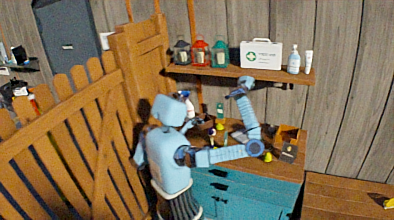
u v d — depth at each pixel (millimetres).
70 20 2190
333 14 1201
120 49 1315
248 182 1487
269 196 1474
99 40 2151
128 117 1546
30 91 3180
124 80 1417
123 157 1550
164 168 1157
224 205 1752
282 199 1436
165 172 1169
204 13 1576
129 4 1787
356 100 1400
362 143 1528
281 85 1612
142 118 1624
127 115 1534
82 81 1148
